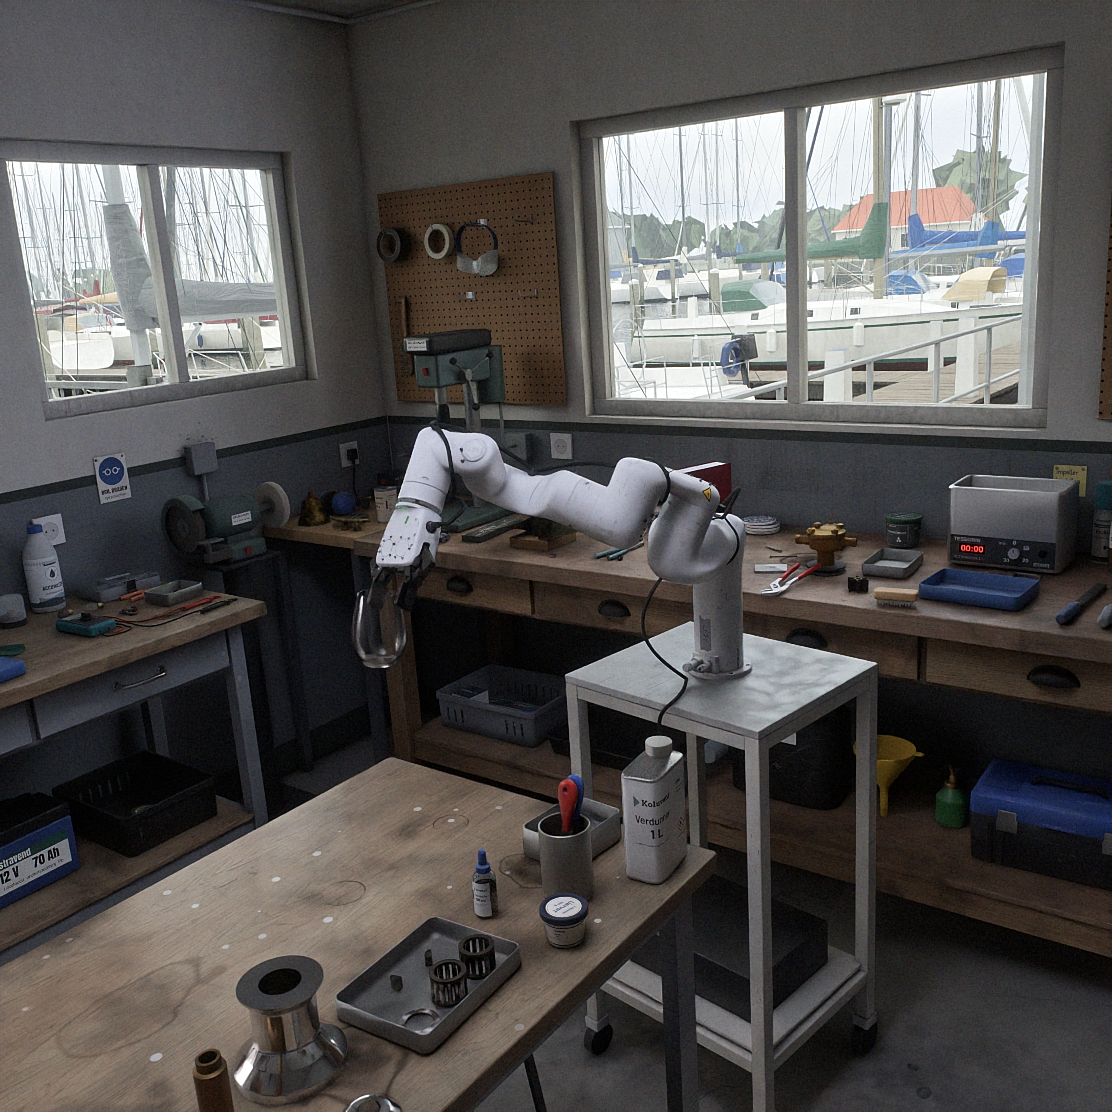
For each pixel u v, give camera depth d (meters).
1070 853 2.482
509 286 3.589
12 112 2.898
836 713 2.876
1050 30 2.524
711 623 2.105
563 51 3.290
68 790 3.086
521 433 3.702
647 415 3.480
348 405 3.946
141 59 3.175
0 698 2.416
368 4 3.621
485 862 1.526
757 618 2.673
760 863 1.941
